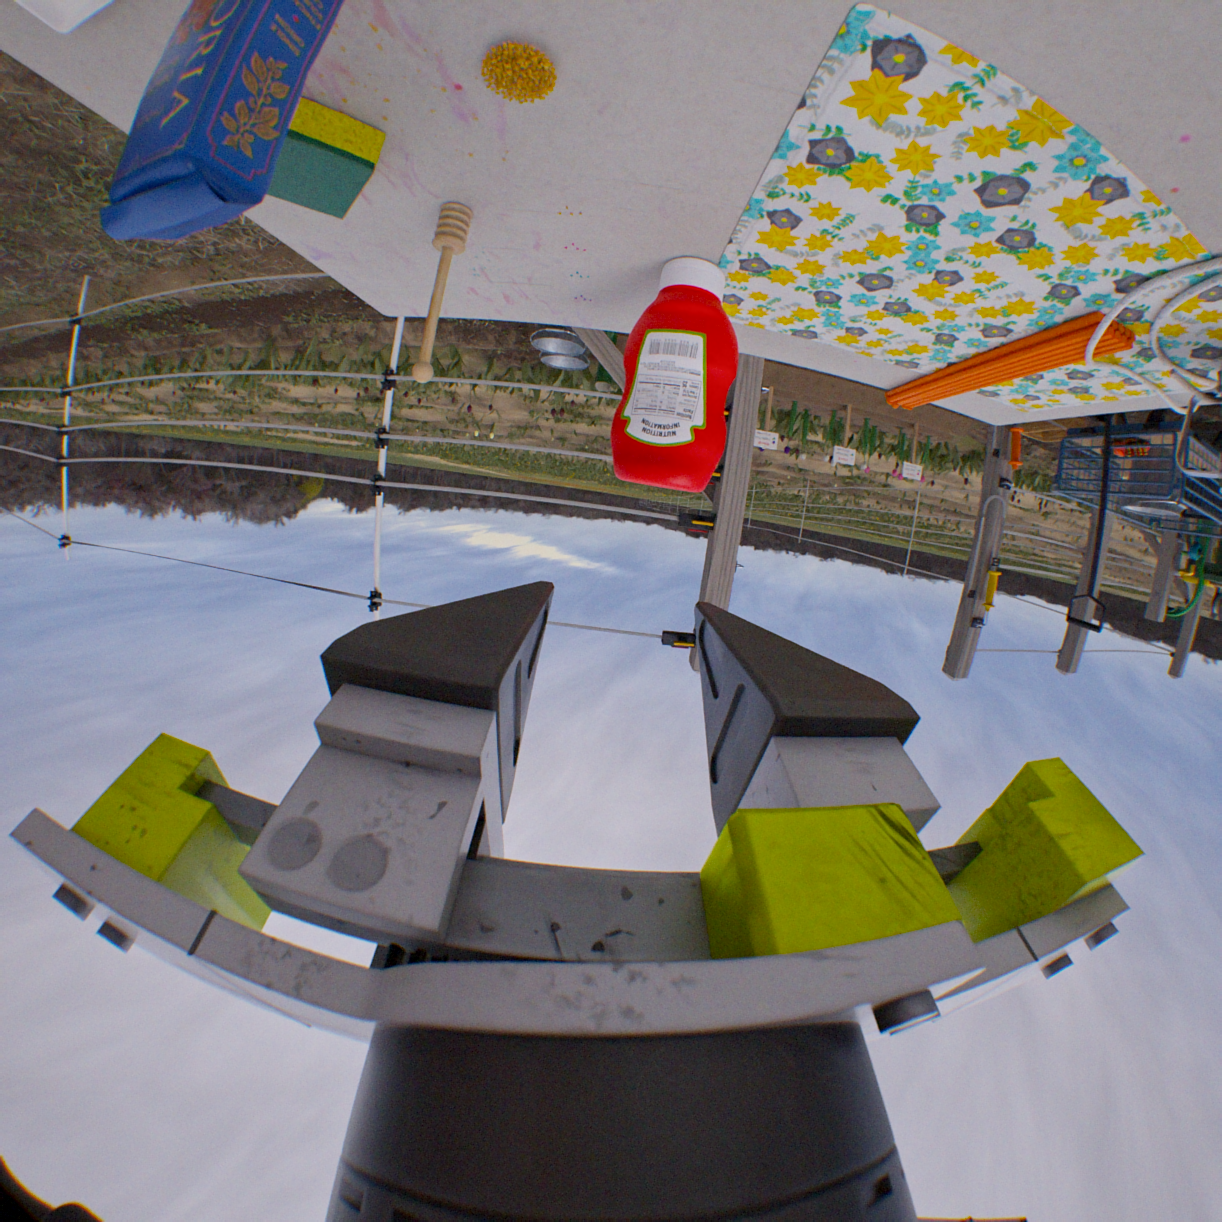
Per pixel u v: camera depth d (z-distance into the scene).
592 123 0.134
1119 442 1.092
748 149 0.140
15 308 0.935
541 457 12.972
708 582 1.376
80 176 0.460
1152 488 1.044
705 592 1.384
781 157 0.140
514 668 0.063
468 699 0.052
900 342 0.300
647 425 0.255
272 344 2.274
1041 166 0.096
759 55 0.092
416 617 0.068
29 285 0.818
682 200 0.184
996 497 1.441
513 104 0.122
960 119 0.092
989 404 0.379
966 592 1.567
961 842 0.063
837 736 0.058
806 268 0.229
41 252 0.665
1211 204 0.063
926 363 0.326
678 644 1.398
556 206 0.198
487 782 0.051
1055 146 0.084
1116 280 0.132
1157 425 0.916
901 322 0.266
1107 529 1.532
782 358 0.403
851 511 15.481
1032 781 0.053
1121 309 0.142
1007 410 0.379
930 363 0.324
